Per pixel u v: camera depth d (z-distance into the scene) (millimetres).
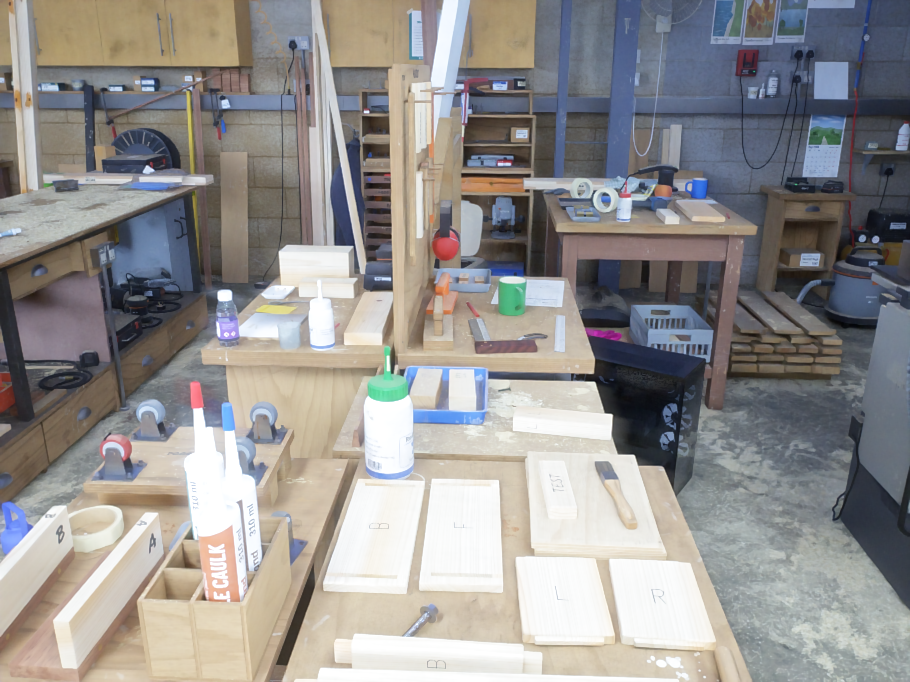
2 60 5245
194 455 1042
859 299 4702
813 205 5220
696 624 1032
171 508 1324
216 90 5411
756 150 5484
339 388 1992
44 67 5556
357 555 1174
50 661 955
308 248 2486
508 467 1467
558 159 5104
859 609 2308
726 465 3142
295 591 1116
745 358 3908
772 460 3187
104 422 3495
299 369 1980
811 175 5517
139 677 957
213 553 899
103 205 3743
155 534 1137
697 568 1173
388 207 5393
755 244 5701
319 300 1901
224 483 973
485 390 1728
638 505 1290
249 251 5923
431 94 2196
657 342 3605
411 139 1772
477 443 1560
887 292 2521
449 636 1029
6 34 5188
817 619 2265
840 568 2496
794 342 3905
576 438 1584
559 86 4955
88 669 967
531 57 5061
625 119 4995
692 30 5251
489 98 5369
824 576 2455
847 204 5573
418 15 5013
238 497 948
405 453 1401
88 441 3317
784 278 5773
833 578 2447
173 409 3631
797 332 3899
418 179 1909
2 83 5495
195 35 5127
